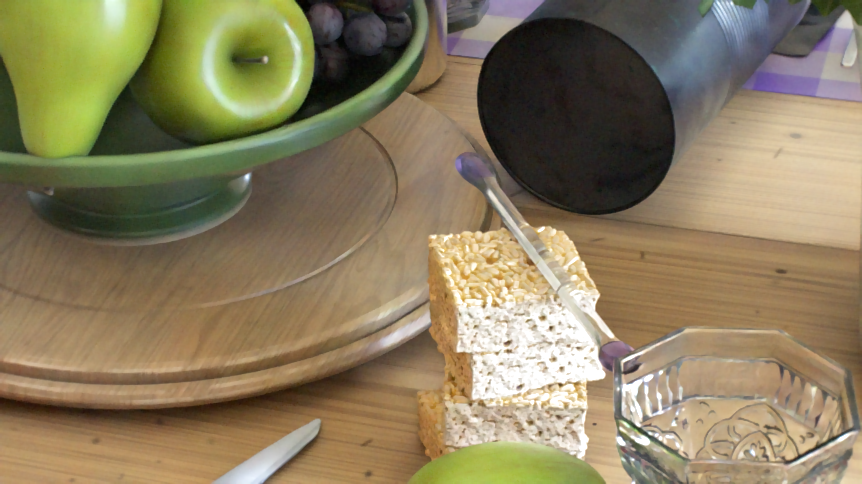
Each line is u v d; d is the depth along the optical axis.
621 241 1.010
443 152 1.031
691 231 1.017
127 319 0.907
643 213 1.032
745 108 1.125
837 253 0.999
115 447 0.874
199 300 0.920
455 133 1.048
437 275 0.825
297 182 1.007
